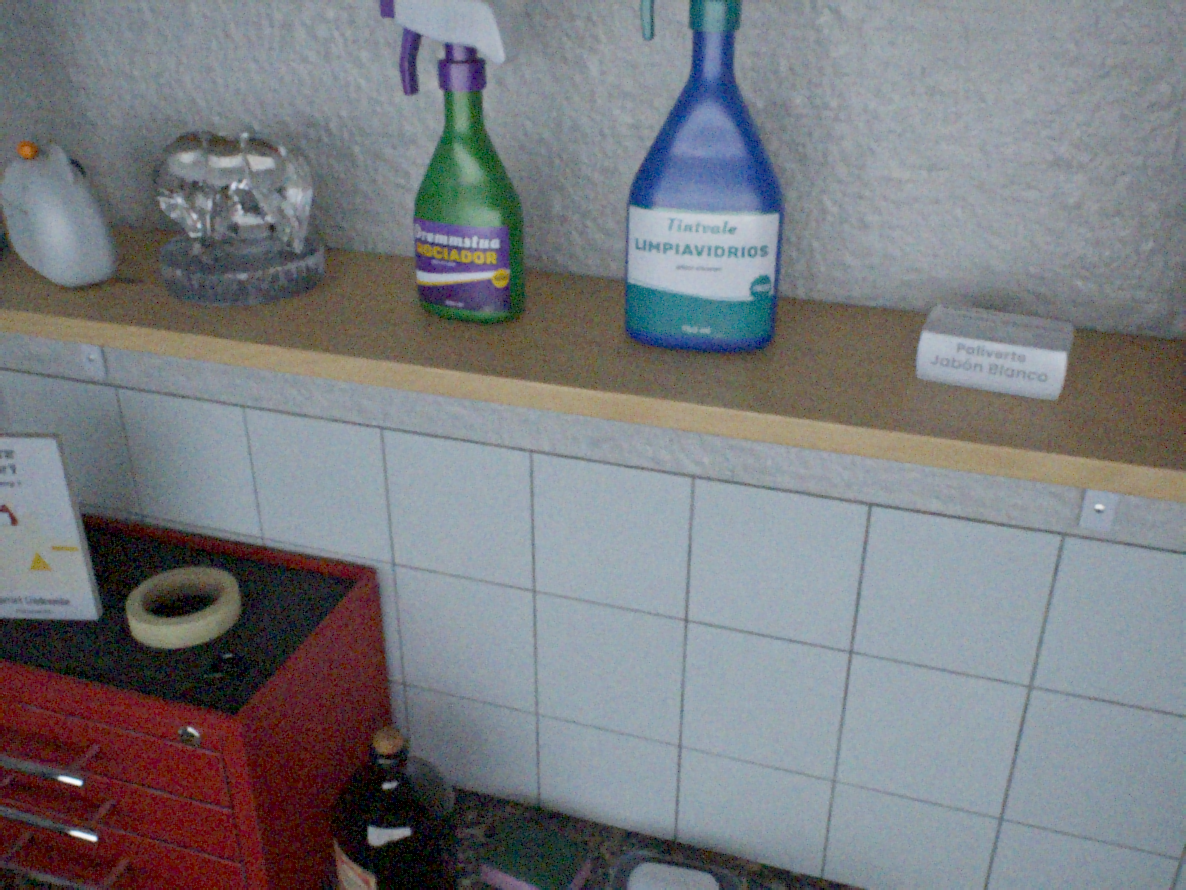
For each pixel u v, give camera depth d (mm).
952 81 785
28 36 1008
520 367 757
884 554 953
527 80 881
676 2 821
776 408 701
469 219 793
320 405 1080
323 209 987
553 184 910
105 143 1030
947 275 843
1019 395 718
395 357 772
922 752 1026
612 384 733
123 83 997
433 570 1118
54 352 1159
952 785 1031
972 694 984
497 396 749
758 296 761
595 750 1151
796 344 797
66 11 984
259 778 966
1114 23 740
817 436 689
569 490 1026
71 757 1014
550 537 1055
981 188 809
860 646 999
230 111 975
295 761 1022
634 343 797
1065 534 897
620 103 865
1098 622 918
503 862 1103
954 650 971
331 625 1051
